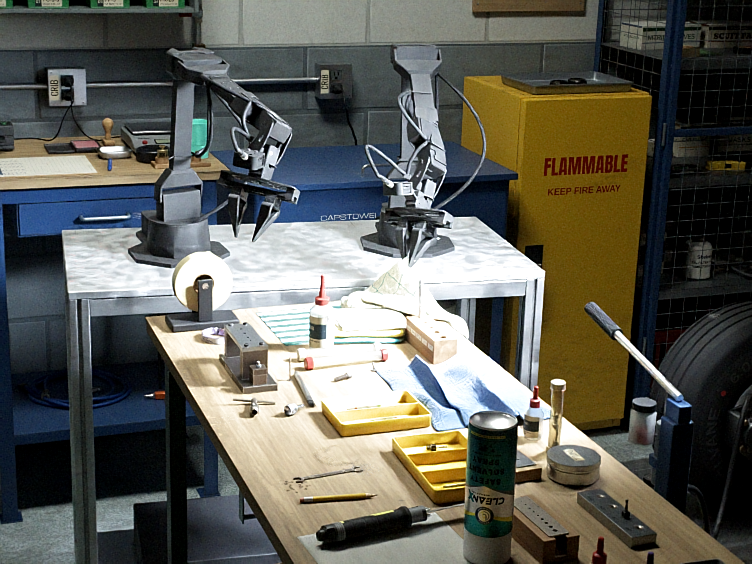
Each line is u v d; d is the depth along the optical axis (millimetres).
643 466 3027
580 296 4126
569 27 4360
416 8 4164
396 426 2087
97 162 3583
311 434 2069
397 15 4150
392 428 2086
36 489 3841
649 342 4238
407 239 2715
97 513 3709
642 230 4384
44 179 3388
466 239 3097
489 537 1675
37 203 3439
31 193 3418
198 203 2886
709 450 2704
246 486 1904
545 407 2199
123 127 3857
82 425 2723
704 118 4534
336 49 4114
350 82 4101
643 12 4436
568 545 1704
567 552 1706
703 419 2679
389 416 2139
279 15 4024
